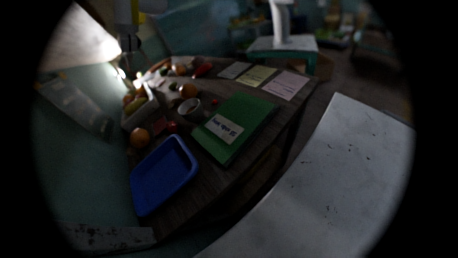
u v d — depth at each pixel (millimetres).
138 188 256
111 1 900
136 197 228
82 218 111
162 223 202
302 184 173
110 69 872
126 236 134
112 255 107
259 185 727
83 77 367
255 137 264
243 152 256
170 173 276
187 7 1548
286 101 304
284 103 302
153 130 398
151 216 217
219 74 525
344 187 140
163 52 1818
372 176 124
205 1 1636
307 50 460
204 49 2212
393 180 100
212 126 316
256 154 243
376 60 1246
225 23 2138
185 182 220
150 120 477
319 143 203
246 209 827
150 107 498
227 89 425
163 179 270
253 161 239
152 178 282
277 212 161
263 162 817
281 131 266
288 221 146
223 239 157
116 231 127
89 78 419
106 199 185
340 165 163
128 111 472
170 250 214
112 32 1150
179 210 213
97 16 496
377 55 1310
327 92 1239
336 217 120
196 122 366
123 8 185
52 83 178
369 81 1075
